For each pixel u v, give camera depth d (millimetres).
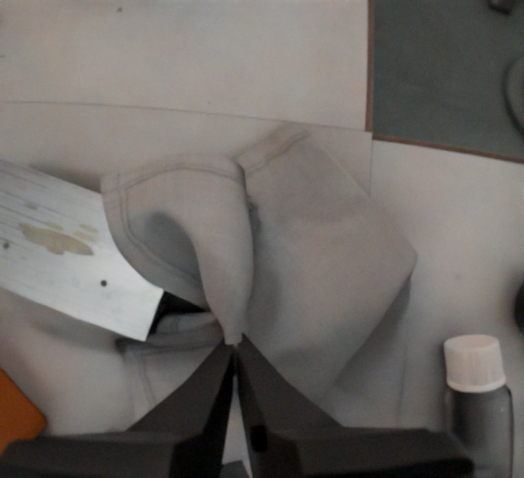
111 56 151
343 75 164
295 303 132
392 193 167
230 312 107
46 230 119
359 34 165
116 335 152
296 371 129
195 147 156
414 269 168
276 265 141
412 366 169
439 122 1061
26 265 119
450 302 171
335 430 57
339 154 164
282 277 139
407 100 1048
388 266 137
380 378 157
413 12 1053
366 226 143
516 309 161
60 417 148
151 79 153
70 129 149
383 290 134
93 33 150
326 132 163
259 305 133
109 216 120
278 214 146
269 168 148
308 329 127
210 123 156
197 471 59
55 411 148
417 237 168
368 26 165
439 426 171
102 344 151
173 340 138
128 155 152
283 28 160
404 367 159
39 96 147
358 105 165
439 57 1063
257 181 146
